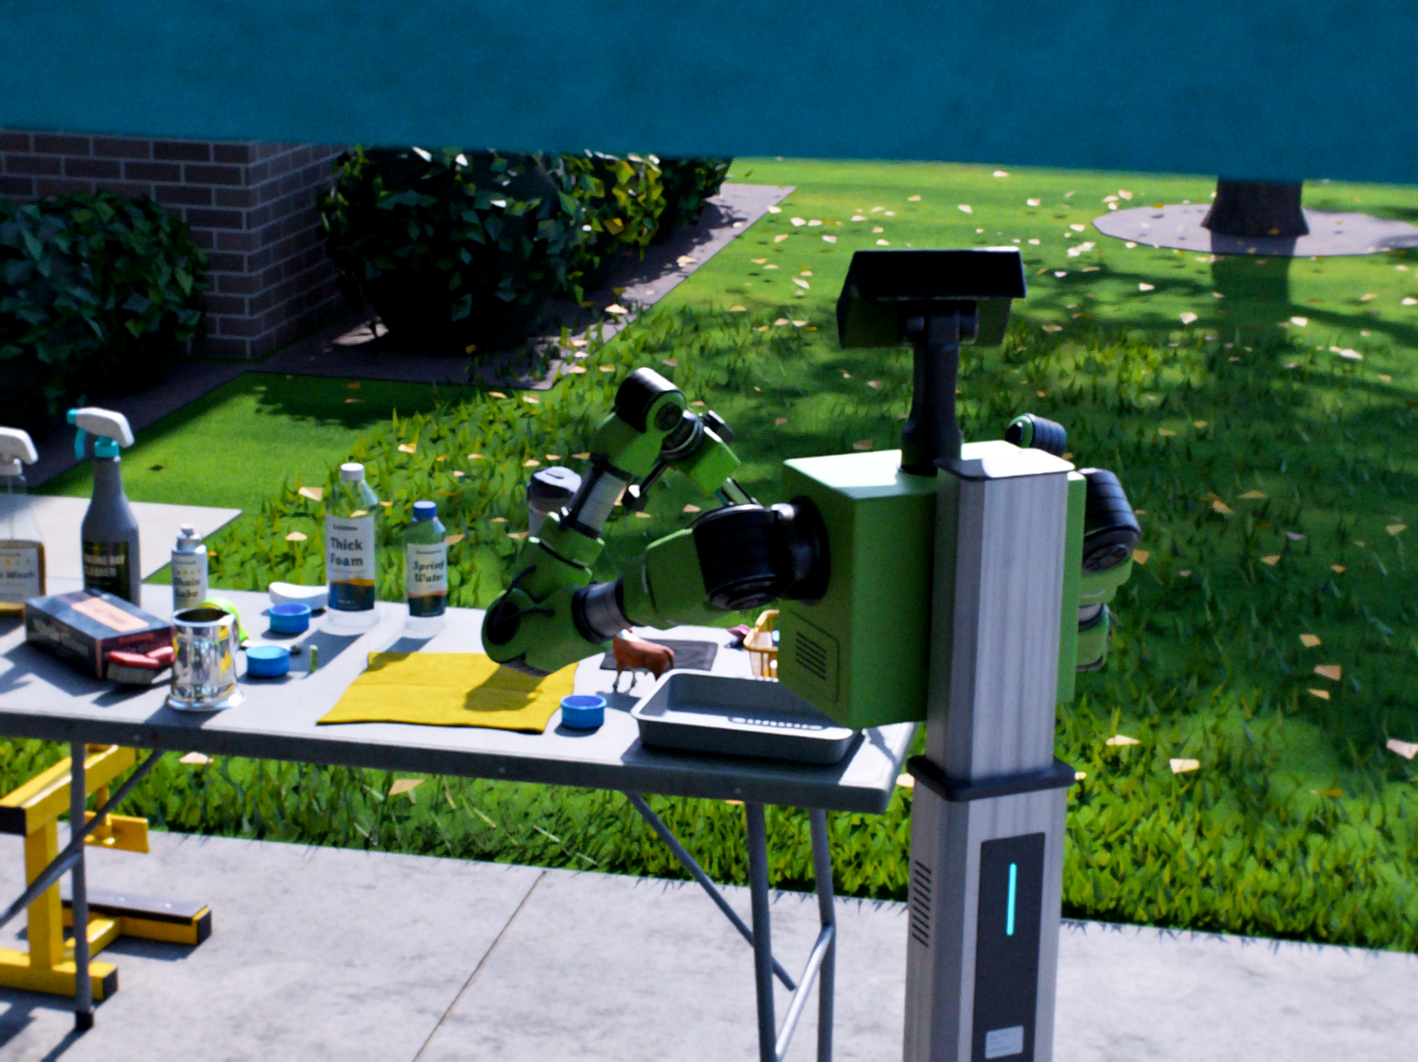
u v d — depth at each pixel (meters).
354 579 4.033
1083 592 3.278
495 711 3.690
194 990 4.566
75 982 4.404
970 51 0.509
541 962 4.691
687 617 3.074
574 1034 4.425
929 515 2.996
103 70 0.535
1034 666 2.975
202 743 3.624
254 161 9.336
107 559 4.048
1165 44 0.499
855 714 3.024
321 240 10.057
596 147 0.523
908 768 3.039
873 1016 4.508
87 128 0.539
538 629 3.186
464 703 3.719
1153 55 0.500
